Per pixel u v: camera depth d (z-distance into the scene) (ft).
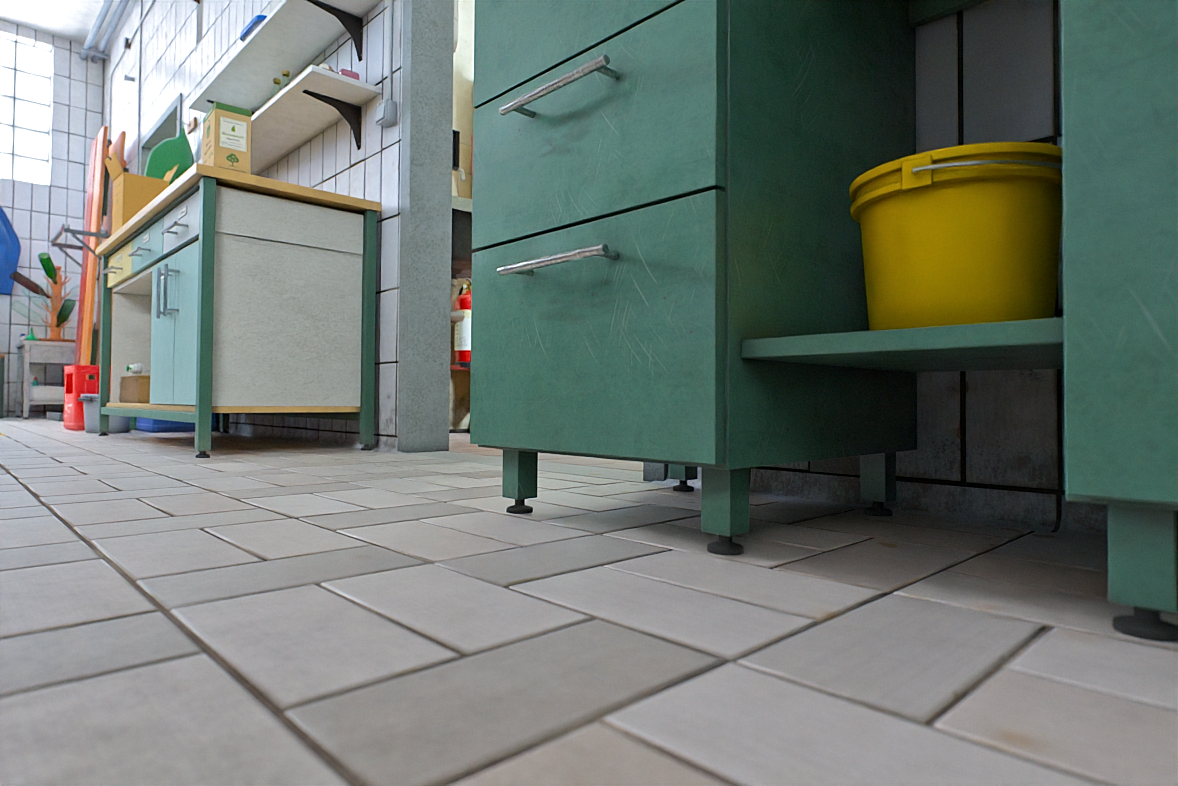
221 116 6.896
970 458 3.460
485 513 3.491
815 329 2.863
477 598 1.989
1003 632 1.724
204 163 7.191
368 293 7.786
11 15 19.349
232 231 6.910
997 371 3.381
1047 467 3.222
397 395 7.658
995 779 1.048
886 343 2.112
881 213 2.513
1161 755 1.123
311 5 8.186
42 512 3.432
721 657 1.558
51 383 20.241
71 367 12.149
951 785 1.031
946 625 1.775
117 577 2.193
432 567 2.352
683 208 2.525
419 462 6.327
